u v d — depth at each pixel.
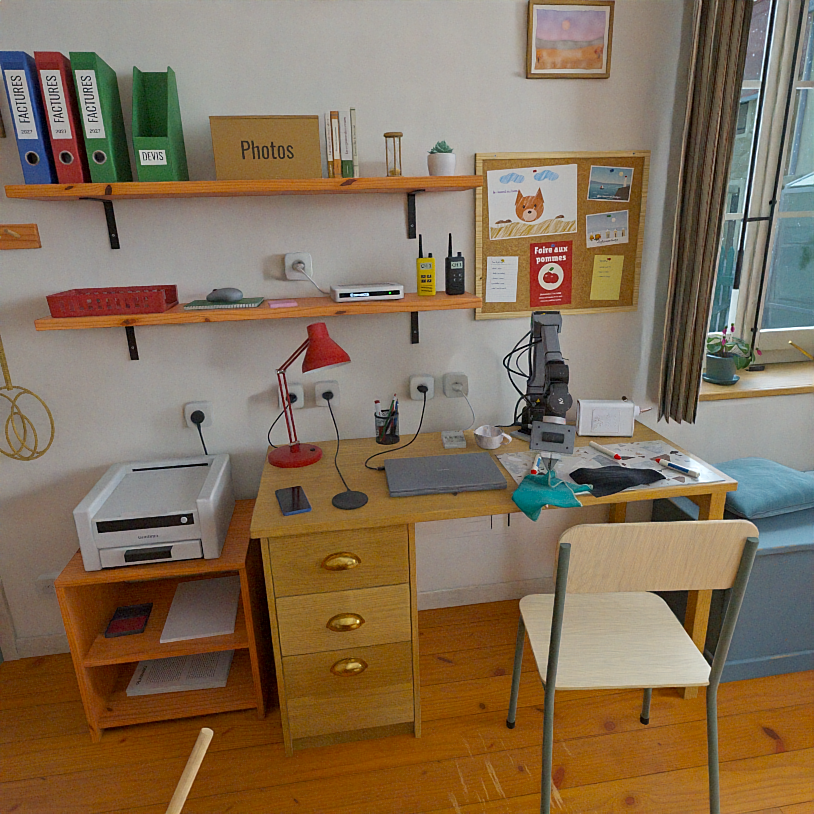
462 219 1.887
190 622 1.800
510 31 1.749
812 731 1.697
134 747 1.715
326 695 1.624
